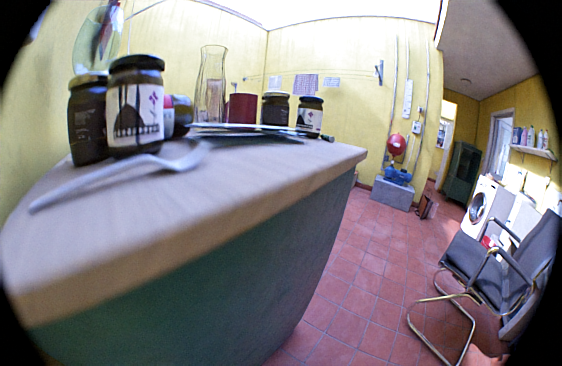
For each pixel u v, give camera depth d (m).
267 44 2.943
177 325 0.084
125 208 0.058
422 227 1.554
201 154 0.120
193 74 2.151
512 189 0.620
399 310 0.688
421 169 1.907
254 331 0.208
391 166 2.057
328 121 2.697
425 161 1.840
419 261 1.057
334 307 0.780
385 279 0.939
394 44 1.564
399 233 1.457
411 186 2.033
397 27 1.393
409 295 0.773
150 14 1.137
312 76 2.095
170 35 1.560
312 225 0.227
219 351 0.144
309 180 0.135
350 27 1.861
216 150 0.176
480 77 0.931
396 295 0.798
